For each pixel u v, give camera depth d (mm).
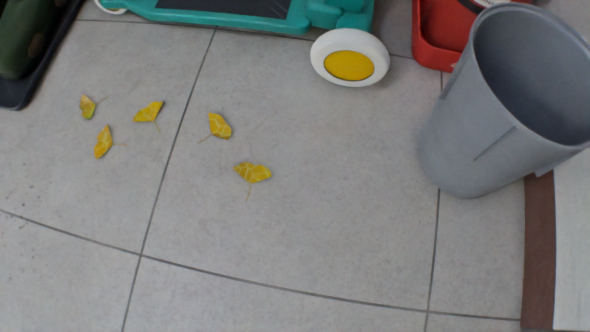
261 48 585
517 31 367
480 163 376
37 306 436
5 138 533
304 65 572
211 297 448
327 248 471
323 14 520
